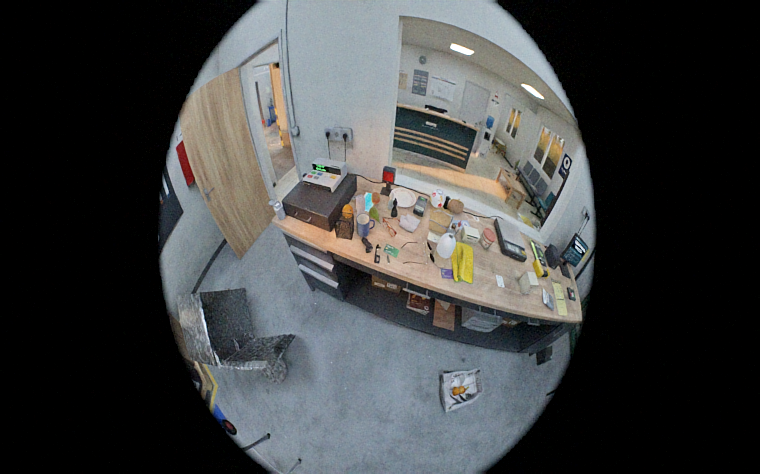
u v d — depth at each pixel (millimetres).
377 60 761
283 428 762
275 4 452
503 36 361
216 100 799
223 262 1687
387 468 656
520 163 4232
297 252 1089
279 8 496
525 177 3412
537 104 2661
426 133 3488
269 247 1956
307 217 910
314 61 835
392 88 852
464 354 1292
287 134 3892
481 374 1055
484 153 4500
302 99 1053
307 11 561
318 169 1056
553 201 1212
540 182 2947
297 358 1209
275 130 5649
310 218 895
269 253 1896
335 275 1141
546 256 862
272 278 1683
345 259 949
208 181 1052
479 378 1054
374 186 1239
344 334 1413
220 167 1172
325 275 1217
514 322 1151
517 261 852
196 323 536
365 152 1205
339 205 955
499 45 418
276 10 503
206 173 998
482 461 490
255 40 679
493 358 1214
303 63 852
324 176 1010
